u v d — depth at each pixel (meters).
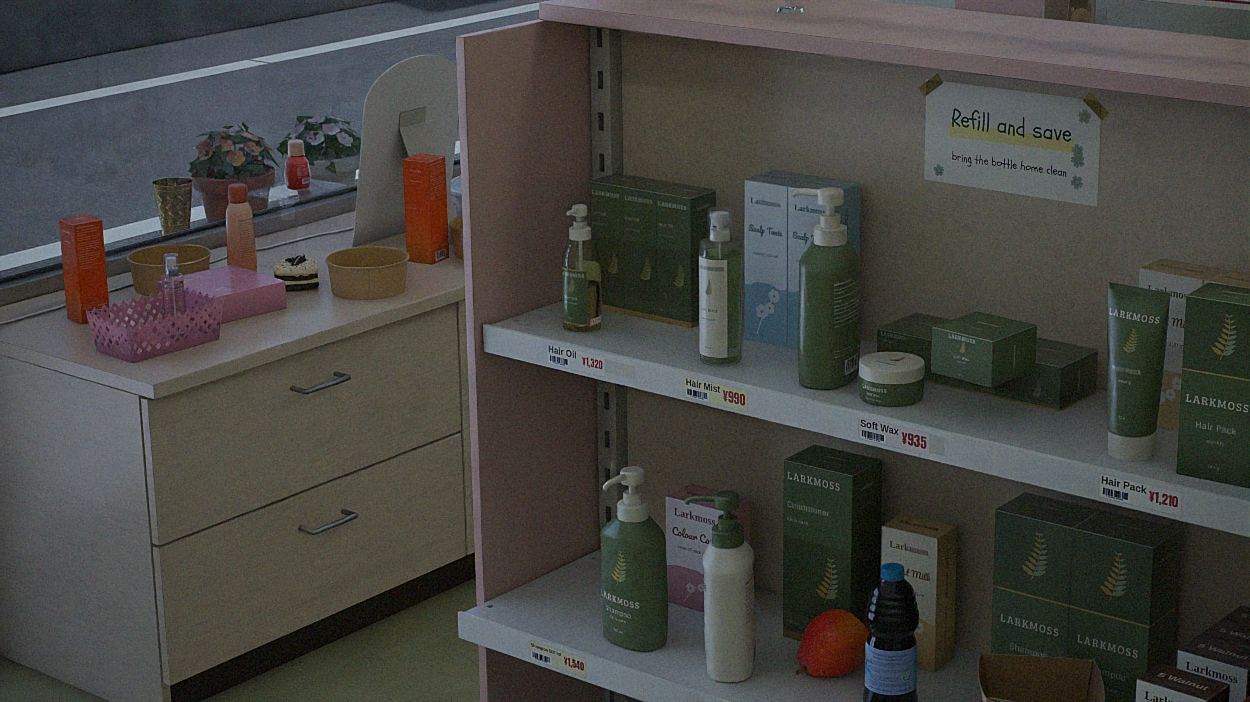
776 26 2.549
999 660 2.466
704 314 2.577
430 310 4.194
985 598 2.657
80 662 4.046
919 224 2.593
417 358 4.218
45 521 4.012
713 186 2.766
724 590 2.576
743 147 2.724
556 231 2.826
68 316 4.086
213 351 3.893
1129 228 2.428
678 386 2.575
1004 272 2.538
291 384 3.989
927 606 2.612
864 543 2.660
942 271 2.589
